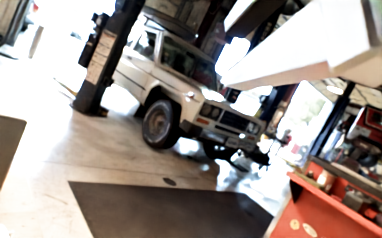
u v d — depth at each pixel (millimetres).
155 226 2115
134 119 5166
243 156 6760
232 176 4536
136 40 5121
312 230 1748
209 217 2692
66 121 3401
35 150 2379
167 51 9052
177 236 2124
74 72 7010
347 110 18914
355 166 2011
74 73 6873
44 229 1577
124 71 4972
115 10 3925
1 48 5690
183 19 9117
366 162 8794
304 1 8335
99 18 4005
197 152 4990
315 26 71
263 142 12479
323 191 1651
